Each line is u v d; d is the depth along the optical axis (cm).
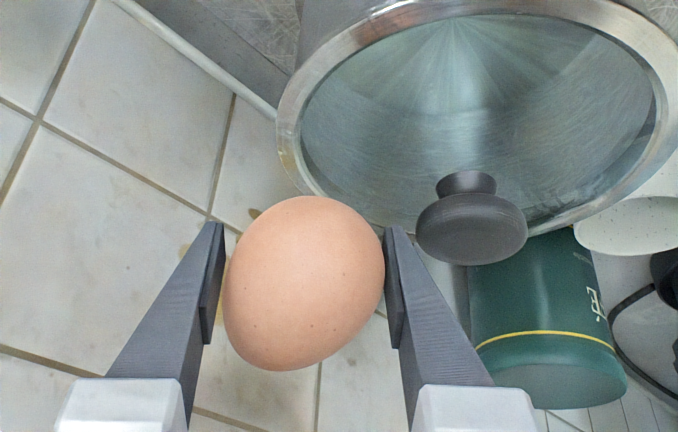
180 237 31.3
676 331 62.0
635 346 66.1
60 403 24.1
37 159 27.0
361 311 15.2
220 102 37.4
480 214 21.1
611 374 39.6
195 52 36.2
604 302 58.6
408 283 14.9
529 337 40.8
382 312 42.2
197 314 14.3
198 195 33.2
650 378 71.9
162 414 11.4
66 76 29.8
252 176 37.1
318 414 34.1
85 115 29.7
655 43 20.0
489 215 21.1
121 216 29.1
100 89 31.0
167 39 35.4
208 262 15.7
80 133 29.1
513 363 40.2
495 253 22.8
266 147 39.2
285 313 14.8
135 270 28.6
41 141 27.5
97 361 25.7
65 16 31.1
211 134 35.8
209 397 29.2
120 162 30.2
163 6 34.3
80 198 27.9
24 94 27.8
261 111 39.8
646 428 72.3
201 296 14.7
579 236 39.4
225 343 31.0
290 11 33.2
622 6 19.1
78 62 30.6
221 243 16.6
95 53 31.6
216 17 34.5
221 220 33.8
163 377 12.4
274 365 16.1
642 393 75.7
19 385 23.2
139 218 29.8
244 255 15.5
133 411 11.5
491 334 42.8
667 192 34.8
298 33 34.3
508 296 43.1
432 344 13.3
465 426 11.3
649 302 57.7
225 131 36.8
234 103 38.4
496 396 11.8
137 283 28.4
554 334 40.4
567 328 40.6
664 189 34.9
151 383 12.0
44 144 27.5
